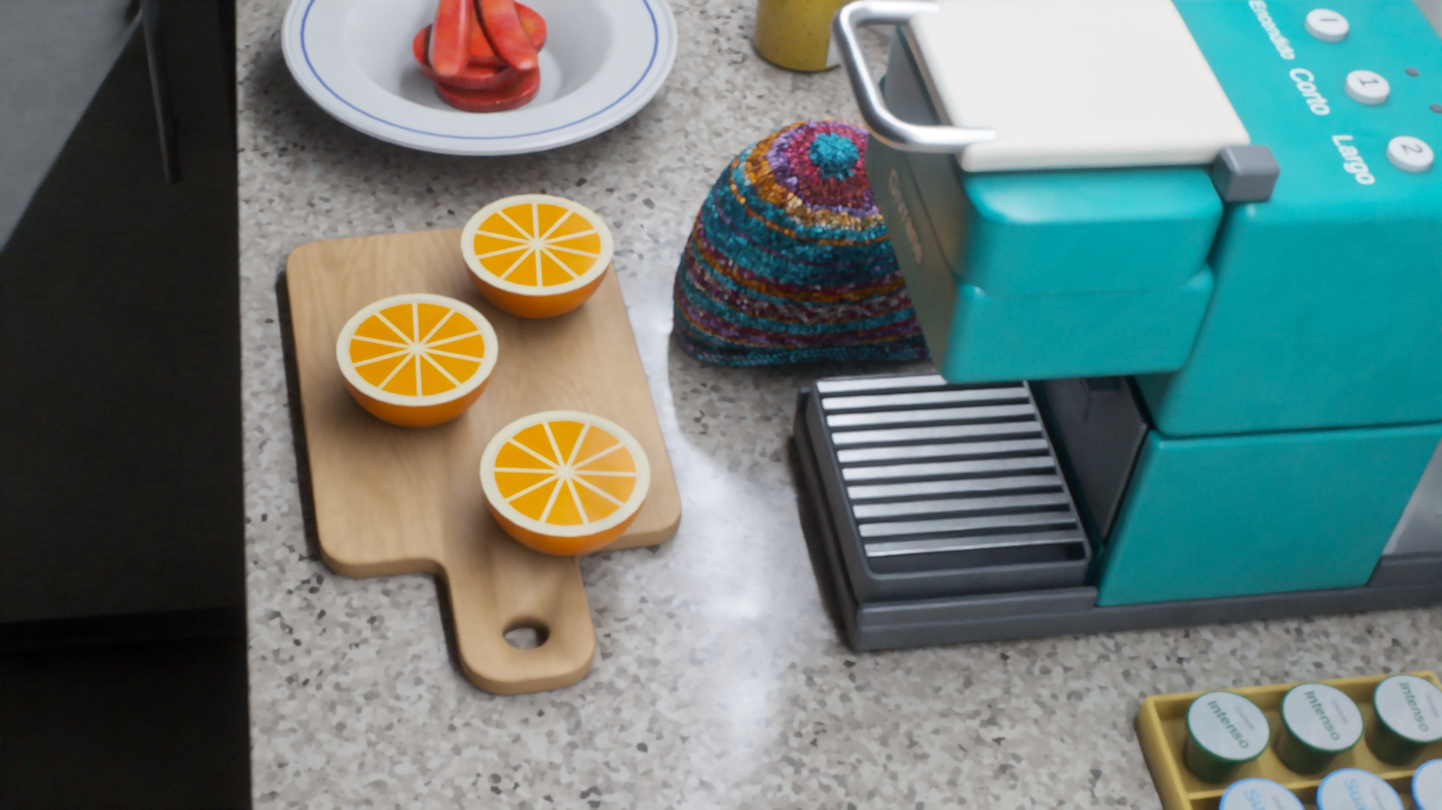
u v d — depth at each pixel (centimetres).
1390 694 83.1
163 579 183.8
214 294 157.9
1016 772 83.8
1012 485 88.0
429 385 90.8
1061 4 74.7
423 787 82.4
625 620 88.5
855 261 92.8
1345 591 88.3
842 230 91.6
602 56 110.5
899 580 84.8
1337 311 73.9
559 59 114.2
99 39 138.1
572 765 83.4
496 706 85.2
